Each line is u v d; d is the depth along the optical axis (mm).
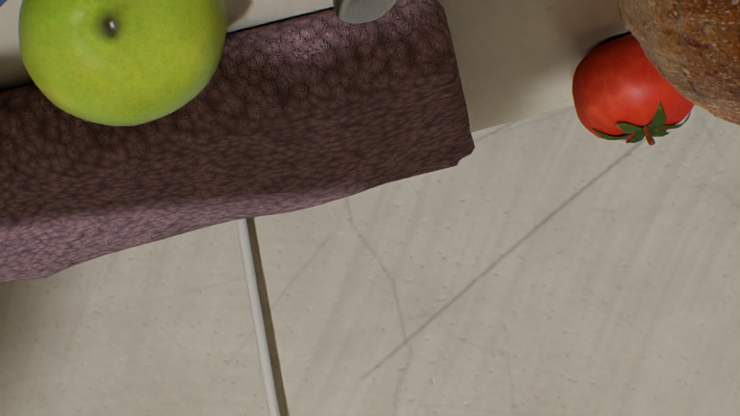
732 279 745
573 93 626
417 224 792
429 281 782
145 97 420
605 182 775
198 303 808
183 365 800
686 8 423
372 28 518
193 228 641
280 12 532
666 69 478
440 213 791
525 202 782
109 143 526
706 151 767
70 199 566
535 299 766
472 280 777
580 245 769
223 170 565
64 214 581
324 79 520
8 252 602
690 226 758
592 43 623
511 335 764
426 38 516
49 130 524
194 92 435
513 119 698
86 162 531
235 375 792
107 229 604
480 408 757
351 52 517
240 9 522
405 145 593
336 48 518
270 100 522
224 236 816
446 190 794
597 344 752
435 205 793
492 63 623
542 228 776
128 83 415
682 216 760
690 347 740
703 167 765
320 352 785
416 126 575
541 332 761
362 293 788
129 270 823
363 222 799
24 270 628
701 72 455
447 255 784
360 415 770
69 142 525
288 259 803
